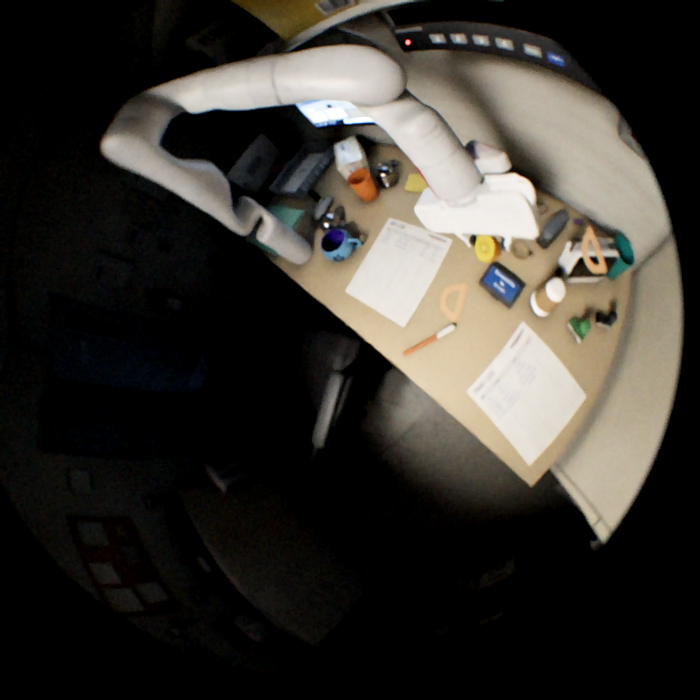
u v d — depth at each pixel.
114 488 0.713
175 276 1.769
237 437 0.644
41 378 0.683
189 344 2.052
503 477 0.637
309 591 0.528
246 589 0.417
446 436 0.925
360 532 0.978
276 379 1.110
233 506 0.976
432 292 0.488
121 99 0.450
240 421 0.771
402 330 0.515
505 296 0.362
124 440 1.911
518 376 0.321
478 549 0.482
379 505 0.993
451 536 0.646
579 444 0.155
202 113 1.002
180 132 1.020
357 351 0.901
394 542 0.824
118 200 1.009
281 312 1.857
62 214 0.644
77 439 1.210
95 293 1.216
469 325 0.419
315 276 0.721
